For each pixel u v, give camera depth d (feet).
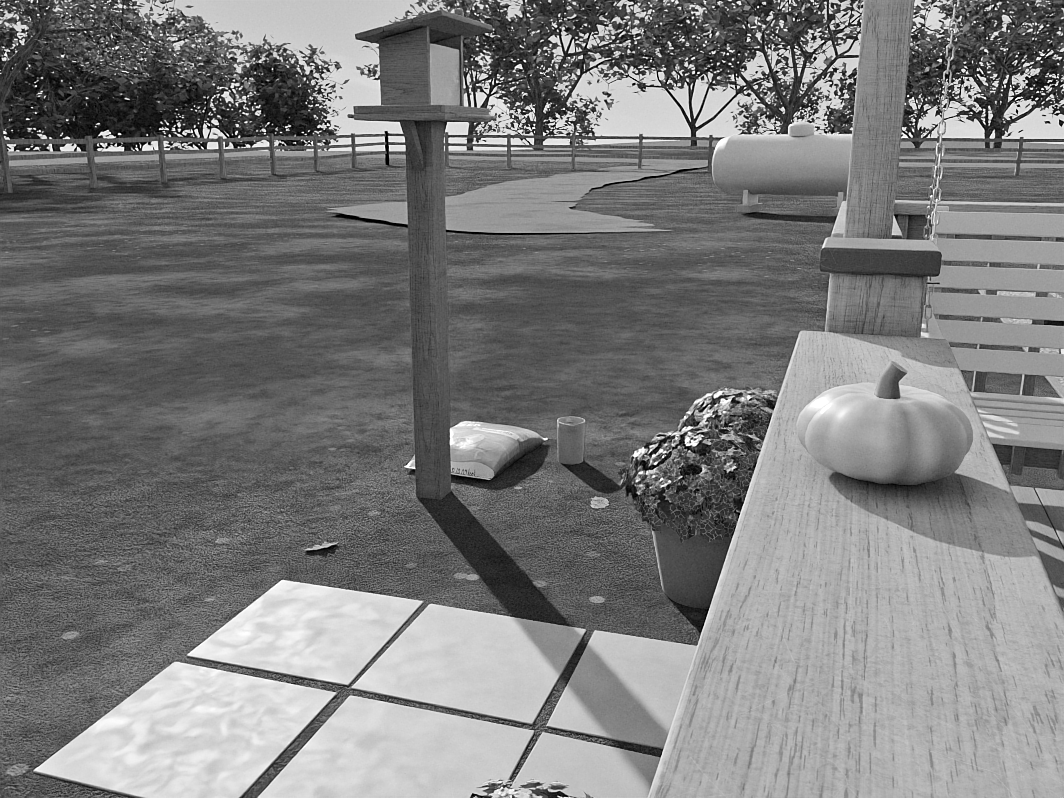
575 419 11.297
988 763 0.974
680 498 7.179
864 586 1.360
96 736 6.037
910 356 2.812
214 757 5.833
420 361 9.724
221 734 6.059
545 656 6.978
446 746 5.941
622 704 6.385
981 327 8.787
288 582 8.143
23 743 5.985
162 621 7.504
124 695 6.503
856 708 1.068
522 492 10.262
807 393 2.399
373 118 8.800
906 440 1.655
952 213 8.858
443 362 9.808
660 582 8.174
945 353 2.852
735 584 1.366
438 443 9.891
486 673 6.755
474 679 6.680
